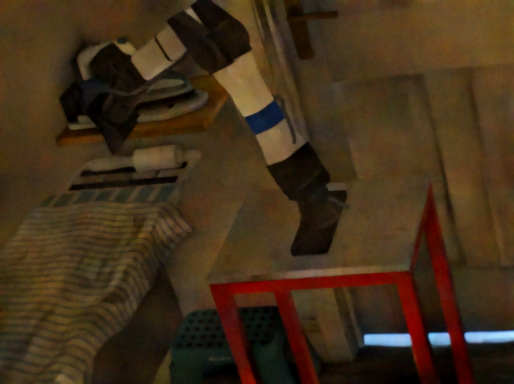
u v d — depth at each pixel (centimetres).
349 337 309.2
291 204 219.0
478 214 285.6
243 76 199.7
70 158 275.1
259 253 206.6
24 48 260.6
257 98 200.8
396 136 281.4
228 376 320.8
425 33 264.2
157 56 211.7
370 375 304.5
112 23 279.5
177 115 260.3
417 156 282.5
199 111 260.2
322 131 286.9
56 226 238.2
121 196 242.3
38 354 197.9
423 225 206.6
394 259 193.2
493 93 267.2
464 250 292.6
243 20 265.9
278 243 207.9
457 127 274.5
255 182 291.4
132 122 233.9
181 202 302.3
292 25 273.2
